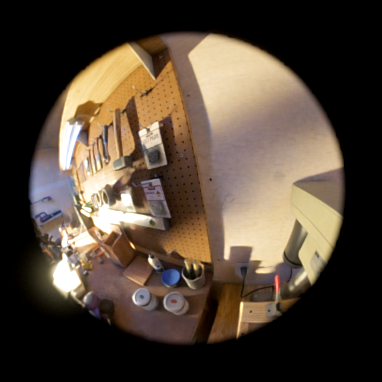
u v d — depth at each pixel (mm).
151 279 423
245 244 328
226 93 201
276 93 142
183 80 223
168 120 264
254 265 341
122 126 340
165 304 229
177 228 389
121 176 434
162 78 215
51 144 1135
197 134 277
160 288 367
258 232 293
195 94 232
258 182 252
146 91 244
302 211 142
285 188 220
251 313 129
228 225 332
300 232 163
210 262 391
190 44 145
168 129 274
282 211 240
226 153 264
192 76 209
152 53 168
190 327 168
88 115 339
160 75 212
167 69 196
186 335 135
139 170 371
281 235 258
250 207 283
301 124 142
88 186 757
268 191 246
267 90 150
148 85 239
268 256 300
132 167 382
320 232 78
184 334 140
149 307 236
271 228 269
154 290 354
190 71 202
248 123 212
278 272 297
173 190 336
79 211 995
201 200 308
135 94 269
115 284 361
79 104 249
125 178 424
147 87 243
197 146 290
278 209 244
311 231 103
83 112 321
